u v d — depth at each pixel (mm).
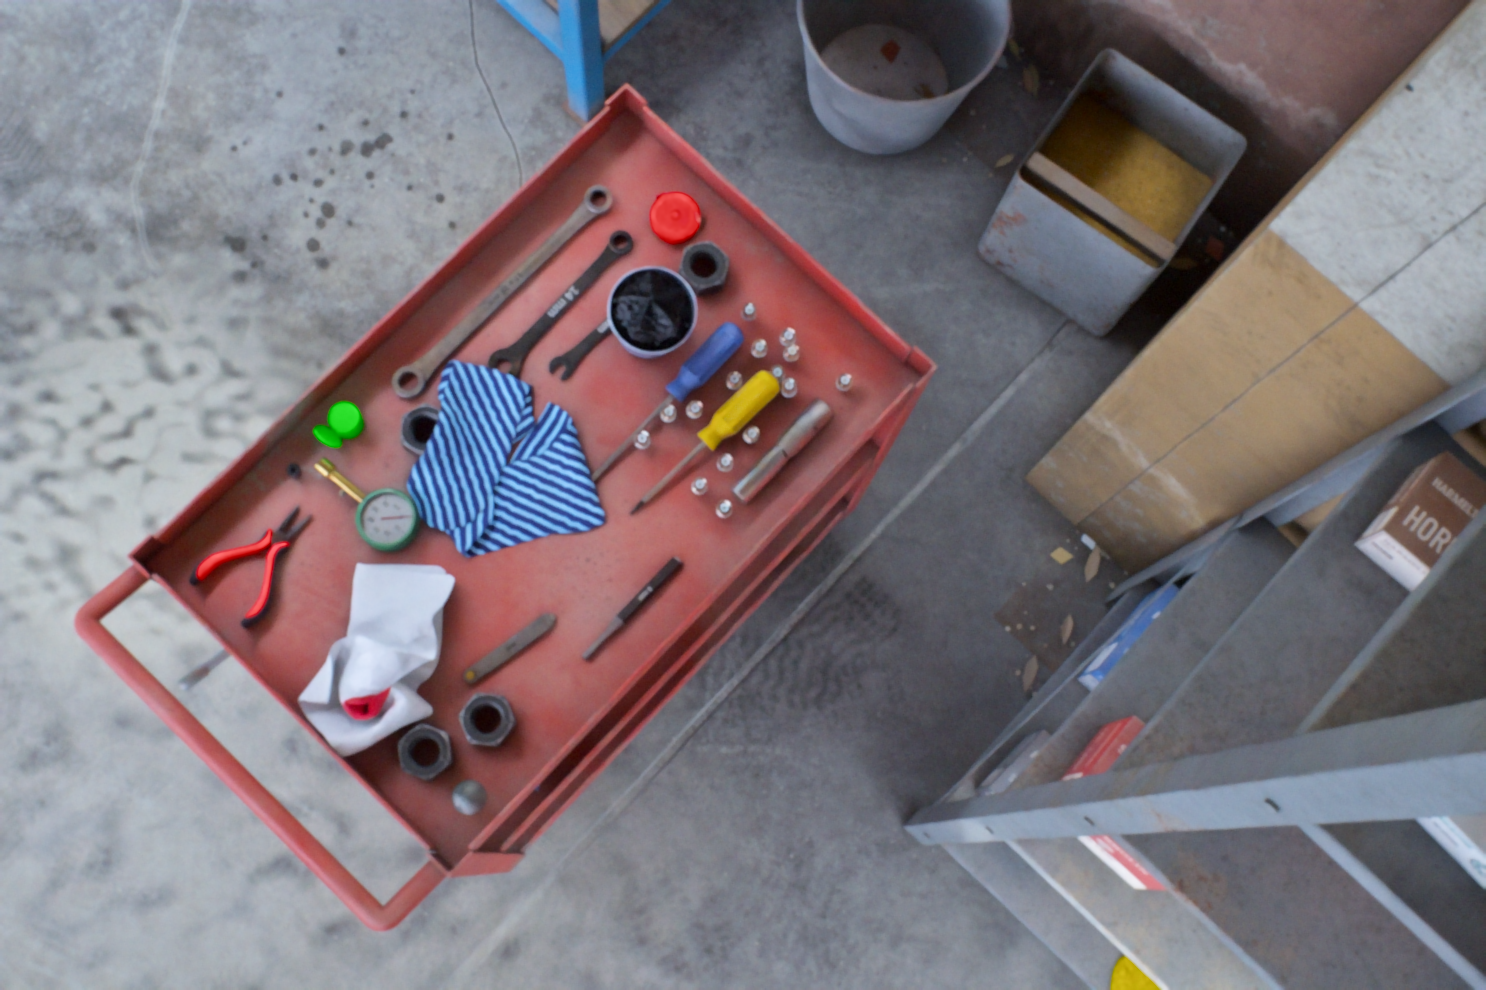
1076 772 1738
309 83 2519
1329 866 1375
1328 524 1438
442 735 1574
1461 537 1021
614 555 1646
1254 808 1011
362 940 2256
